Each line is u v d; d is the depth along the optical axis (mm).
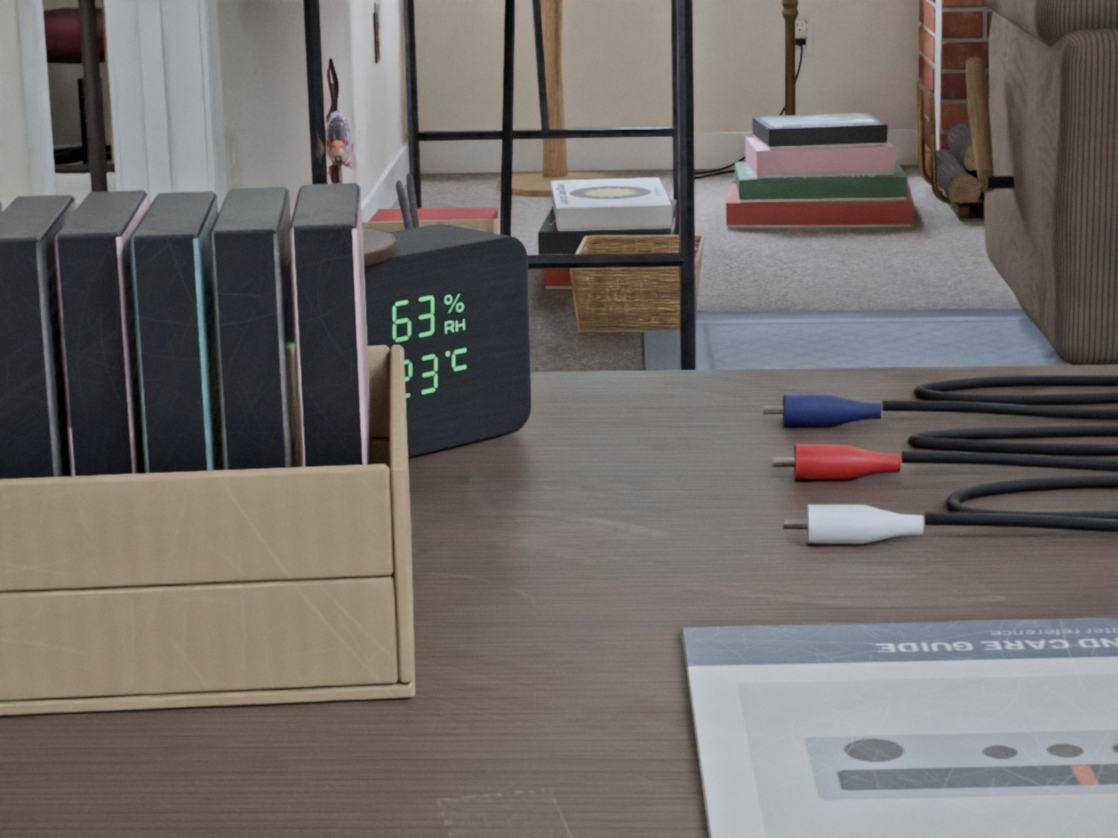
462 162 6055
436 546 719
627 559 703
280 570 586
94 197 655
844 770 540
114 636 588
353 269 606
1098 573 680
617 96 6011
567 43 5982
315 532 585
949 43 5532
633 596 670
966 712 572
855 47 5958
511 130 3814
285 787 546
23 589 584
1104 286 3599
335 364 611
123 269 603
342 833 521
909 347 4040
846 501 754
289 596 588
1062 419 845
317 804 536
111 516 580
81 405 610
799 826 512
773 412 843
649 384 909
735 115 6011
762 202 5197
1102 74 3518
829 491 765
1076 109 3540
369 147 5262
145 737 577
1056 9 3609
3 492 577
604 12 5960
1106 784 529
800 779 536
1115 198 3563
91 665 589
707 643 623
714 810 521
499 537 726
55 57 5553
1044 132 3691
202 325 602
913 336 4120
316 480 581
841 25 5946
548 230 4636
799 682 594
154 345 601
